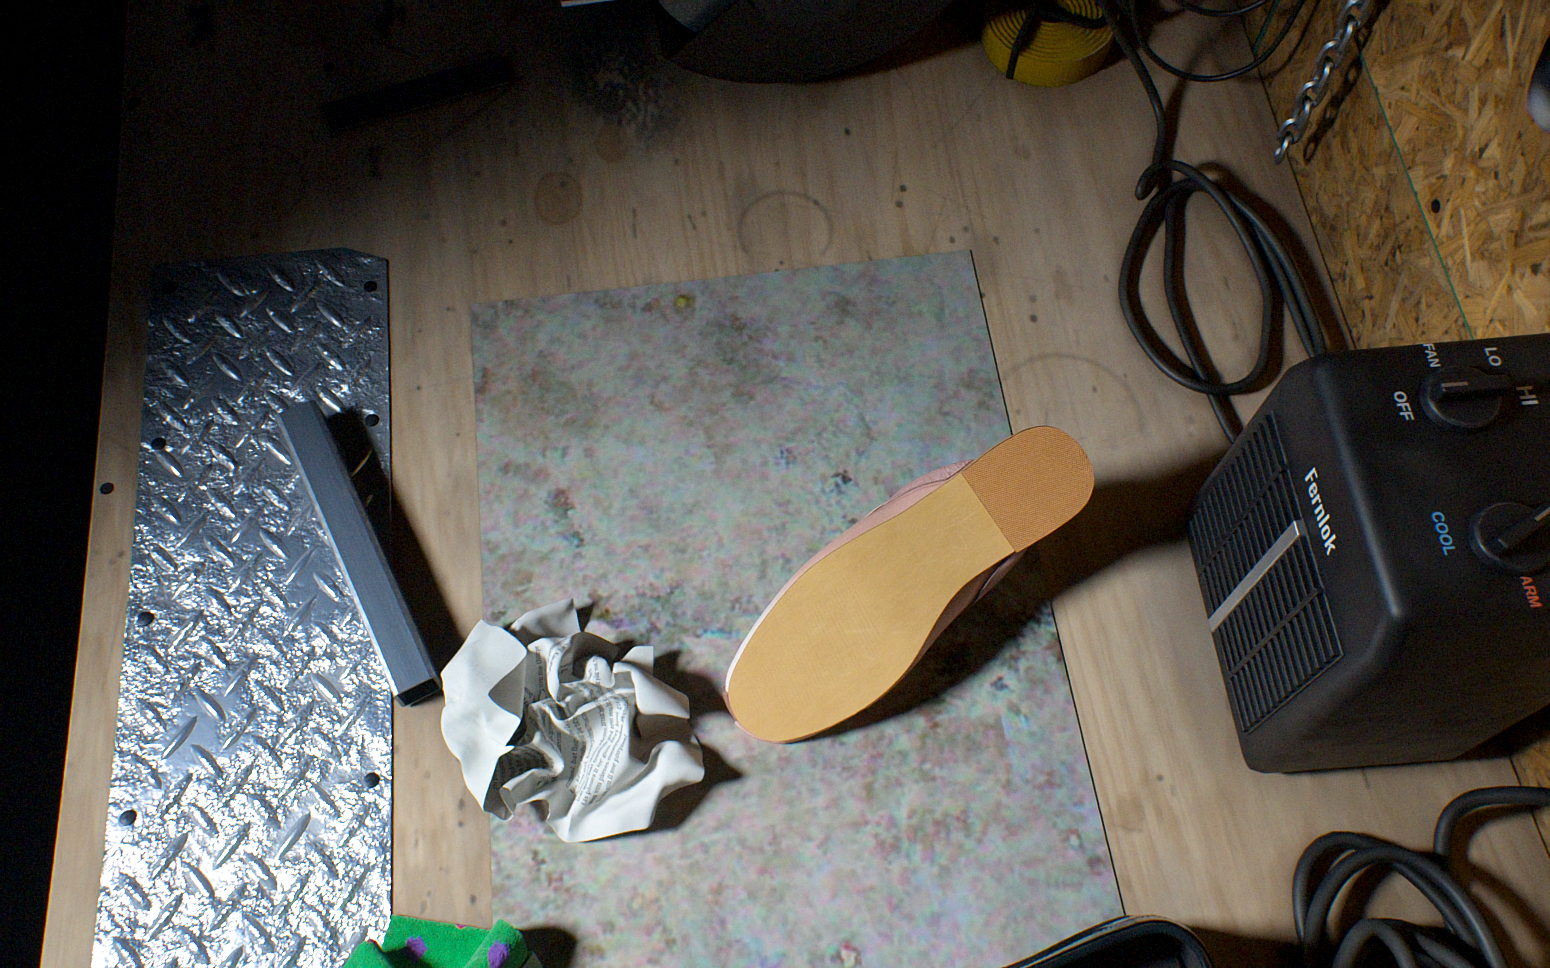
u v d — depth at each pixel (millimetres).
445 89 1007
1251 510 735
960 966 758
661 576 851
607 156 988
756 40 945
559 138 994
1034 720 816
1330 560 657
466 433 893
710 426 896
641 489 876
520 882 774
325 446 857
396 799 794
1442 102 781
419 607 842
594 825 777
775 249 956
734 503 873
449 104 1006
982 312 935
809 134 999
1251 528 736
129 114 996
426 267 946
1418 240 840
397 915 764
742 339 924
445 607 842
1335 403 649
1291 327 934
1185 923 770
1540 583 610
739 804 793
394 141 991
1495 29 729
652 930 764
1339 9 905
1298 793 801
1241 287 947
